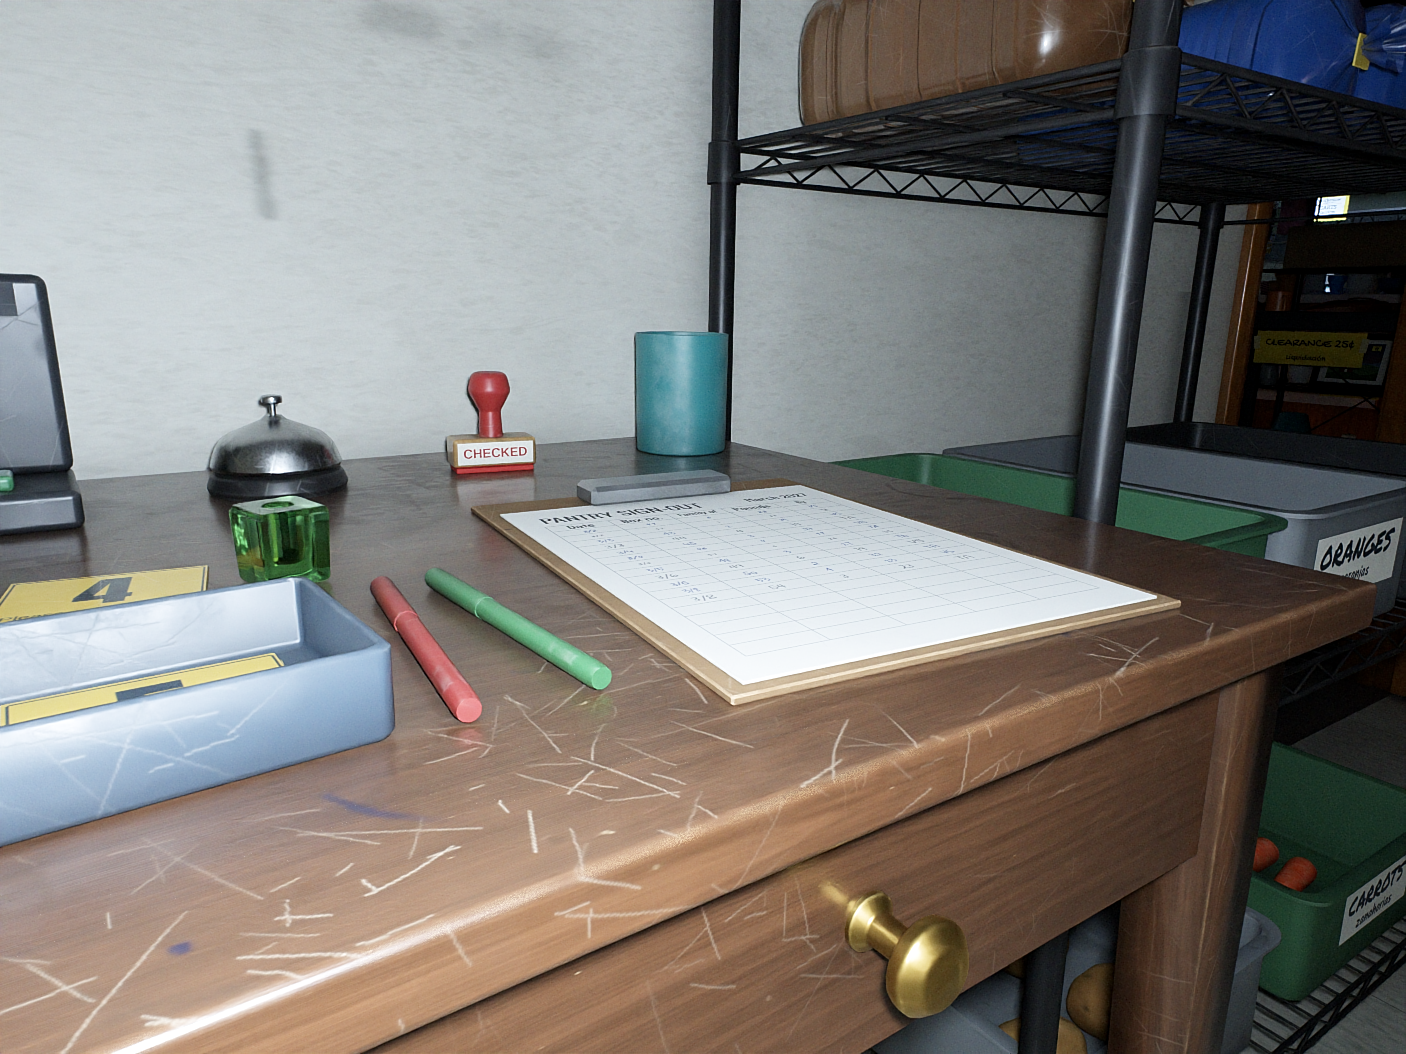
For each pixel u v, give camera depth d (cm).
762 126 92.0
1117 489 59.7
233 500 59.8
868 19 75.0
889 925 32.3
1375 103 68.5
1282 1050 96.8
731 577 43.5
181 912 20.5
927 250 108.2
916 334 109.9
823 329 101.6
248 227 68.6
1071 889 41.4
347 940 19.7
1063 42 62.1
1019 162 96.5
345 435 75.2
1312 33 77.9
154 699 24.1
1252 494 106.4
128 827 23.7
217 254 67.8
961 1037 84.1
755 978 30.8
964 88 68.5
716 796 25.4
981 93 64.0
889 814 28.1
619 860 22.7
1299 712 210.1
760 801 25.2
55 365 55.2
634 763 27.1
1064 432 130.3
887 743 28.6
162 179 65.1
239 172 67.6
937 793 29.3
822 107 81.7
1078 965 106.7
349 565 46.2
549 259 82.1
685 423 78.5
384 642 27.9
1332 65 78.7
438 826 23.8
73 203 62.7
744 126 90.8
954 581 43.5
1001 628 37.4
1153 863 45.4
